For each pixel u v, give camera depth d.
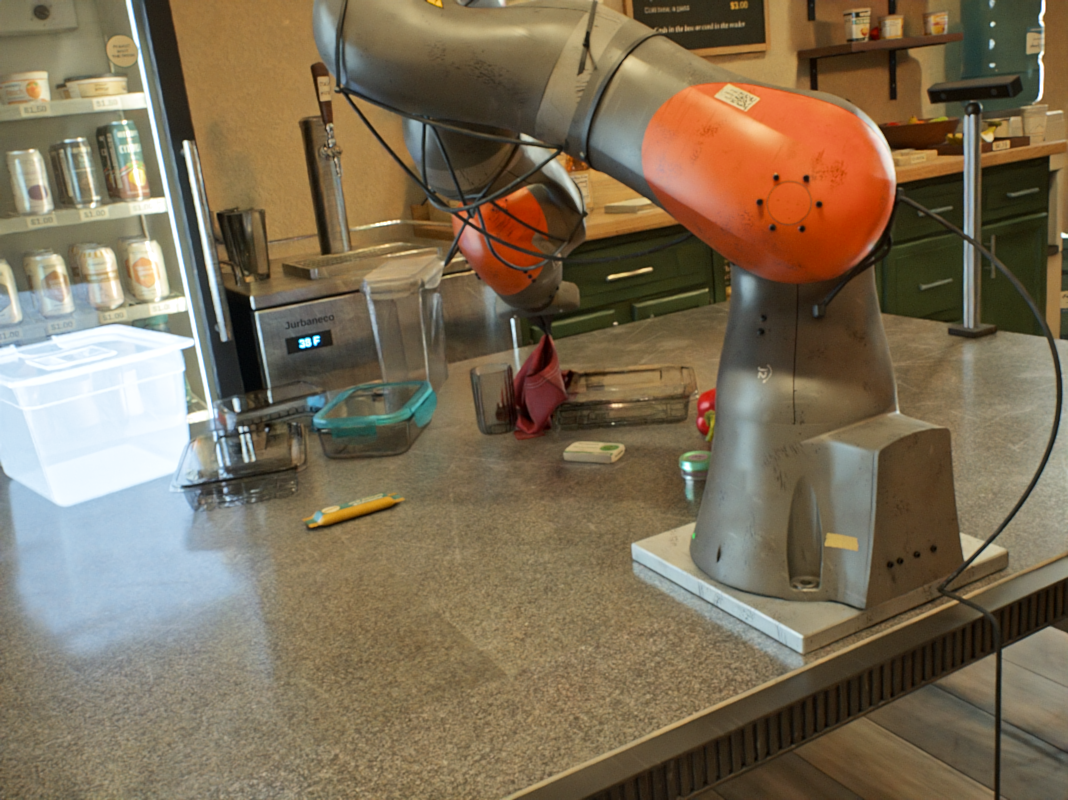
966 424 1.408
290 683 0.938
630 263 2.590
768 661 0.885
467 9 0.939
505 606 1.038
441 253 2.338
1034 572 0.991
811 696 0.838
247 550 1.256
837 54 3.391
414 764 0.799
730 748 0.810
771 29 3.401
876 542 0.897
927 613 0.937
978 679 2.051
